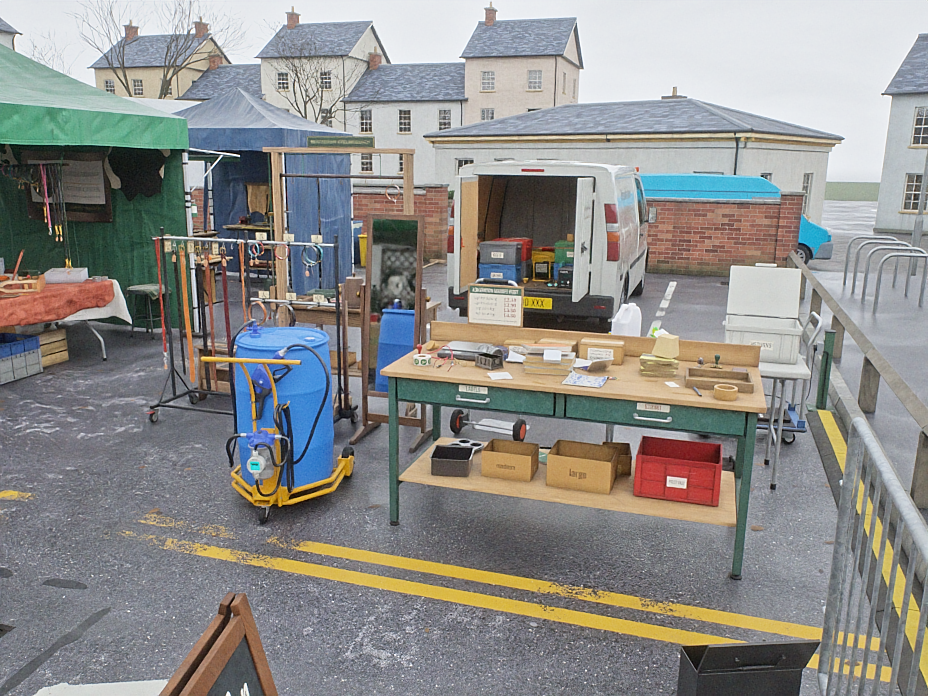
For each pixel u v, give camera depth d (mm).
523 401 3753
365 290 5245
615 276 8042
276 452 4133
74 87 7362
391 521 4147
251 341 4208
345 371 5375
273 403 4153
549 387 3669
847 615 2351
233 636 1640
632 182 9622
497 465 4078
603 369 3967
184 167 8085
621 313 4830
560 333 4361
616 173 8272
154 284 8456
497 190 9813
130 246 8553
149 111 7674
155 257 8481
